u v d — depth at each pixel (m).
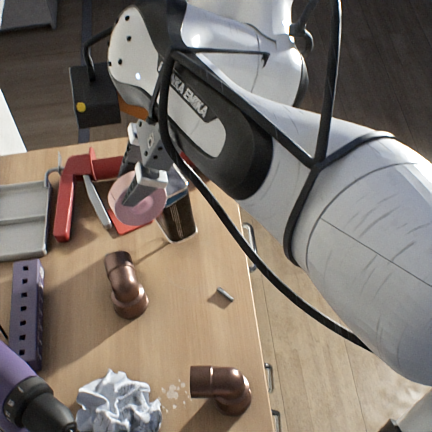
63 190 1.176
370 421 1.827
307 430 1.828
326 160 0.452
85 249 1.140
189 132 0.533
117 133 2.591
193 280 1.082
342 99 2.588
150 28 0.588
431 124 2.466
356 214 0.428
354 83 2.636
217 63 0.614
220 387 0.902
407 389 1.871
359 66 2.693
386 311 0.396
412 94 2.569
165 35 0.578
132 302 1.029
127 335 1.033
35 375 0.786
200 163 0.520
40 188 1.228
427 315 0.381
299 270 2.139
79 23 3.042
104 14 3.065
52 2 3.039
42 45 2.969
